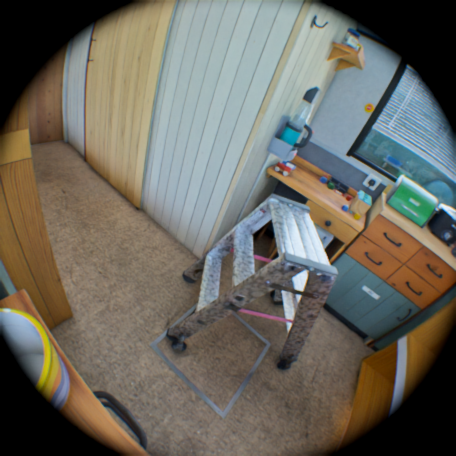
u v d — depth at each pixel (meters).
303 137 1.595
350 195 1.529
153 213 1.706
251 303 1.445
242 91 0.951
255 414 0.948
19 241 0.578
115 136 1.586
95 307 1.082
